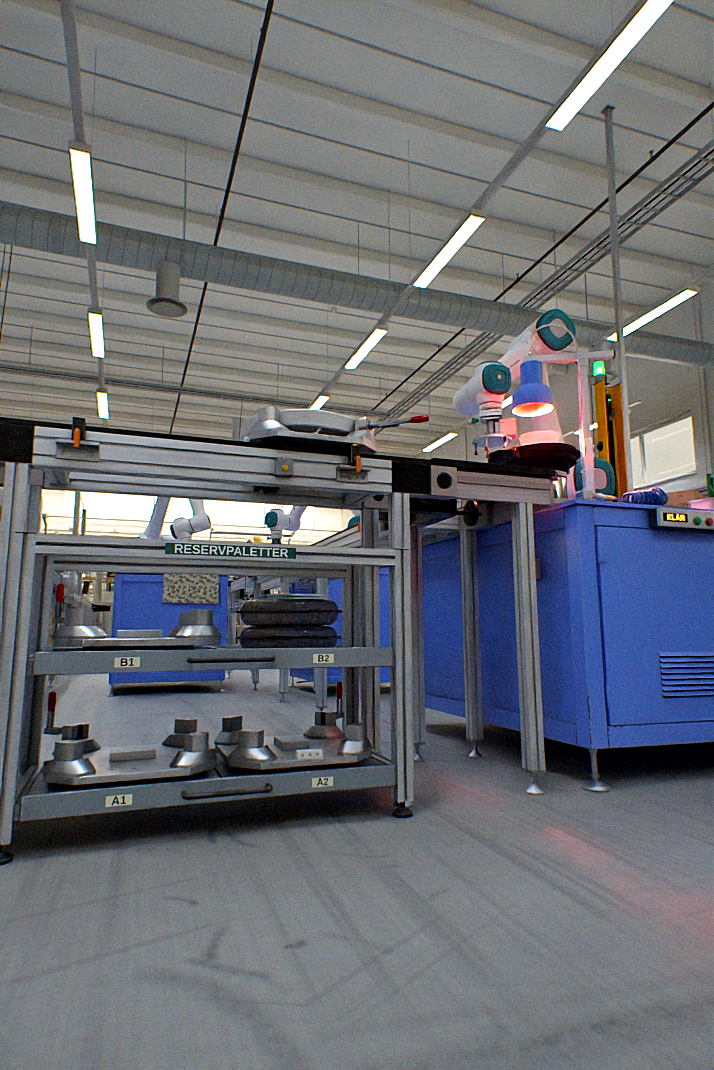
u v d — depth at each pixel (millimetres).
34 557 1344
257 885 1129
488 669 2335
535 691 1799
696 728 1931
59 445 1463
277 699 4184
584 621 1852
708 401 9904
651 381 10995
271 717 3309
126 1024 743
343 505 1927
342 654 1525
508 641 2223
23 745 1620
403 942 925
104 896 1092
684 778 1958
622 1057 687
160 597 4678
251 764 1451
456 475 1795
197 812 1583
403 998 787
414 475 1764
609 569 1909
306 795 1737
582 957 887
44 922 1001
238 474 1597
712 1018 757
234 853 1291
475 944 920
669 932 964
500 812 1576
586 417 2400
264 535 12074
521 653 1829
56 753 1345
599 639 1861
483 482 1831
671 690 1926
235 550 1486
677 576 1992
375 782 1508
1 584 1388
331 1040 710
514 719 2148
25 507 1427
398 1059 679
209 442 1584
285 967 859
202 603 4772
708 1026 742
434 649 2744
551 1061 678
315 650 1504
